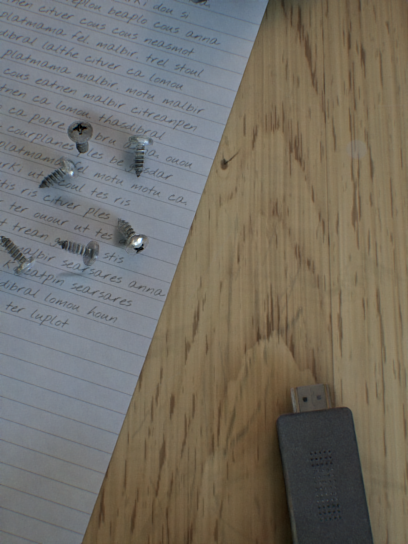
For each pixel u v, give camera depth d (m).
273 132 0.444
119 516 0.408
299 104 0.447
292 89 0.449
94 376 0.420
